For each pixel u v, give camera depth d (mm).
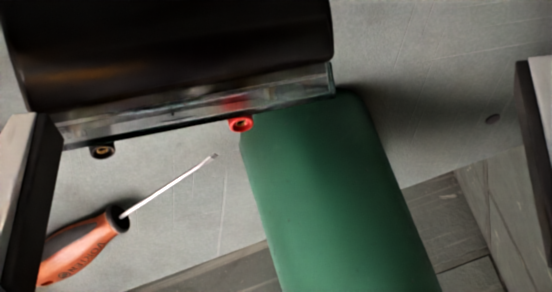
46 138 138
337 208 403
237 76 274
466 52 458
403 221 411
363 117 446
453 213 1147
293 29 275
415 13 418
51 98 261
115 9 270
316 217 404
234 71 272
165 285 1196
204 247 564
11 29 263
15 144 136
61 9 269
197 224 535
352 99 450
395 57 444
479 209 1064
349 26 412
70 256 477
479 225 1118
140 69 266
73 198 470
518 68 127
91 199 476
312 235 401
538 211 120
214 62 271
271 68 275
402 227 407
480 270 1100
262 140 438
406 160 541
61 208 475
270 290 1155
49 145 139
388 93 471
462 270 1106
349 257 389
